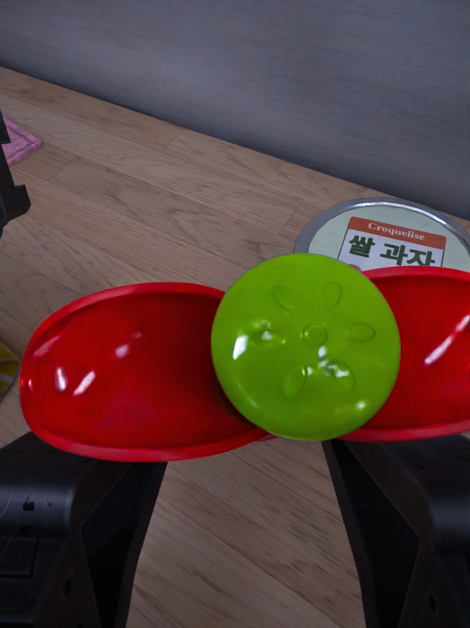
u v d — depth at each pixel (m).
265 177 0.379
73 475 0.071
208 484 0.244
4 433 0.269
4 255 0.352
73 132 0.436
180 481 0.246
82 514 0.072
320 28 0.298
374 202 0.264
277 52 0.328
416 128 0.315
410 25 0.267
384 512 0.102
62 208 0.377
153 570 0.223
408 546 0.096
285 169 0.383
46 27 0.445
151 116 0.462
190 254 0.337
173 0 0.342
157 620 0.212
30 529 0.068
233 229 0.348
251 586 0.216
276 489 0.240
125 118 0.443
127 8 0.372
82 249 0.349
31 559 0.065
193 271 0.328
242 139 0.416
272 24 0.314
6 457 0.075
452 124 0.299
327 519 0.230
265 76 0.349
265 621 0.208
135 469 0.113
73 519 0.069
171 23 0.359
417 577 0.070
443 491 0.067
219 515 0.235
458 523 0.064
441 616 0.062
